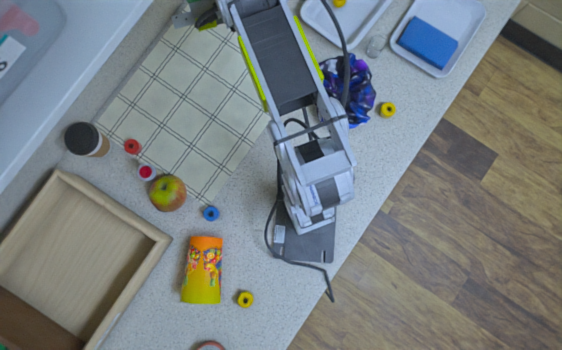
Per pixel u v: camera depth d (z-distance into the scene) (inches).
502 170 66.36
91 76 15.23
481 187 66.01
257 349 34.02
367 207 35.44
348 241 35.09
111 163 35.68
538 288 64.29
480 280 64.34
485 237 65.11
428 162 66.40
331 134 18.90
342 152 17.46
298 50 18.60
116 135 35.93
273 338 34.13
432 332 63.38
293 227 32.24
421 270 64.43
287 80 18.28
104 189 35.42
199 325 34.20
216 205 35.34
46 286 34.03
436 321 63.57
